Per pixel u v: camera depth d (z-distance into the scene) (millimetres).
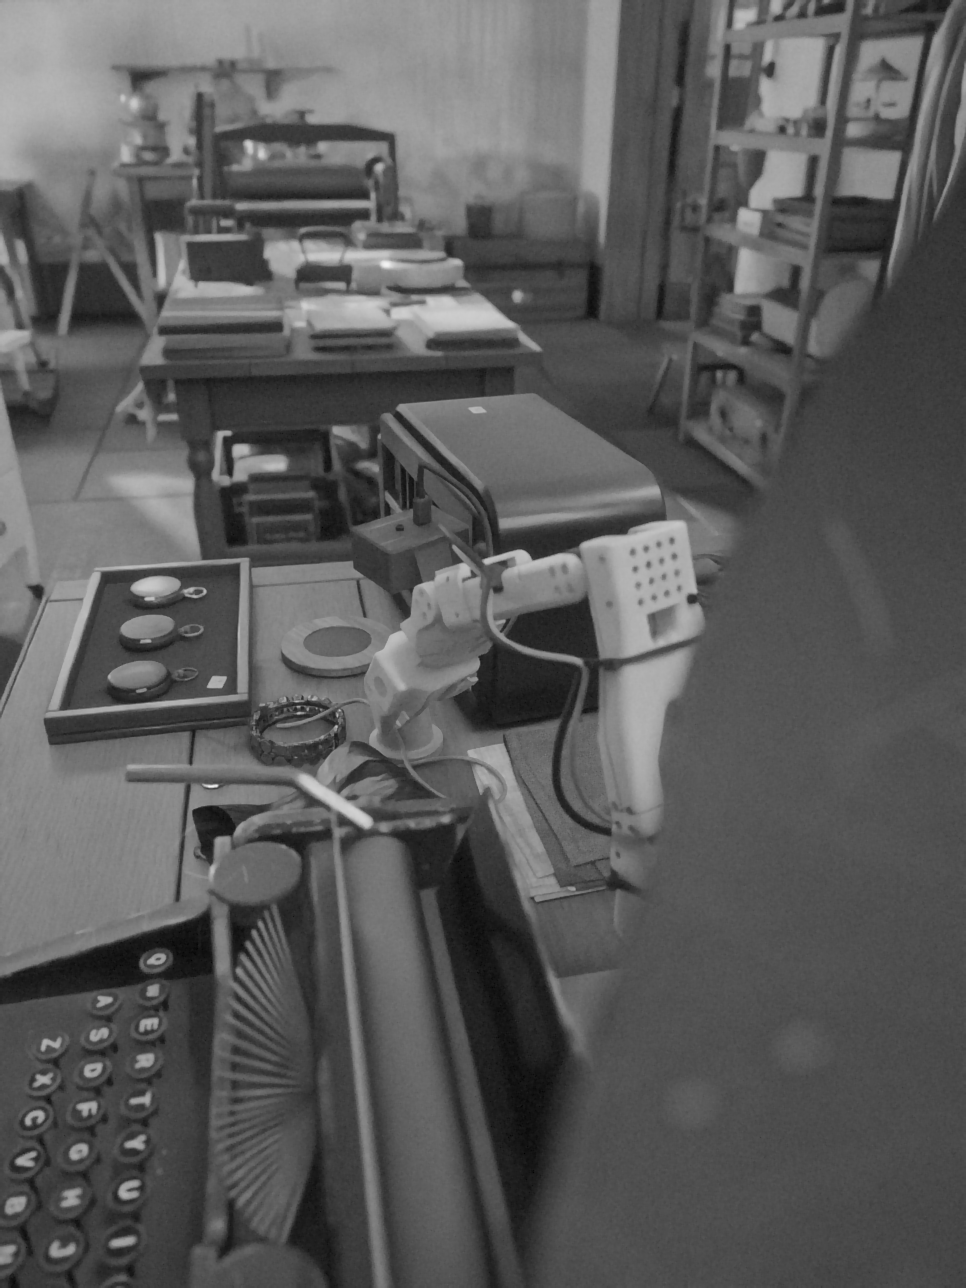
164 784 729
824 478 160
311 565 1070
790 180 3859
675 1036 110
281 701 793
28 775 738
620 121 5641
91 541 3077
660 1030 111
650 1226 97
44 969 527
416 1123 323
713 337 3654
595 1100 108
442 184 6208
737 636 150
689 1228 96
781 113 3886
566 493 737
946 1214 89
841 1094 99
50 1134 465
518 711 788
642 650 464
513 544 721
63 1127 468
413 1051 348
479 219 5954
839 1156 96
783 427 3166
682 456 3862
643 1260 95
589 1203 101
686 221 5936
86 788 724
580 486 743
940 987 103
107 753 763
